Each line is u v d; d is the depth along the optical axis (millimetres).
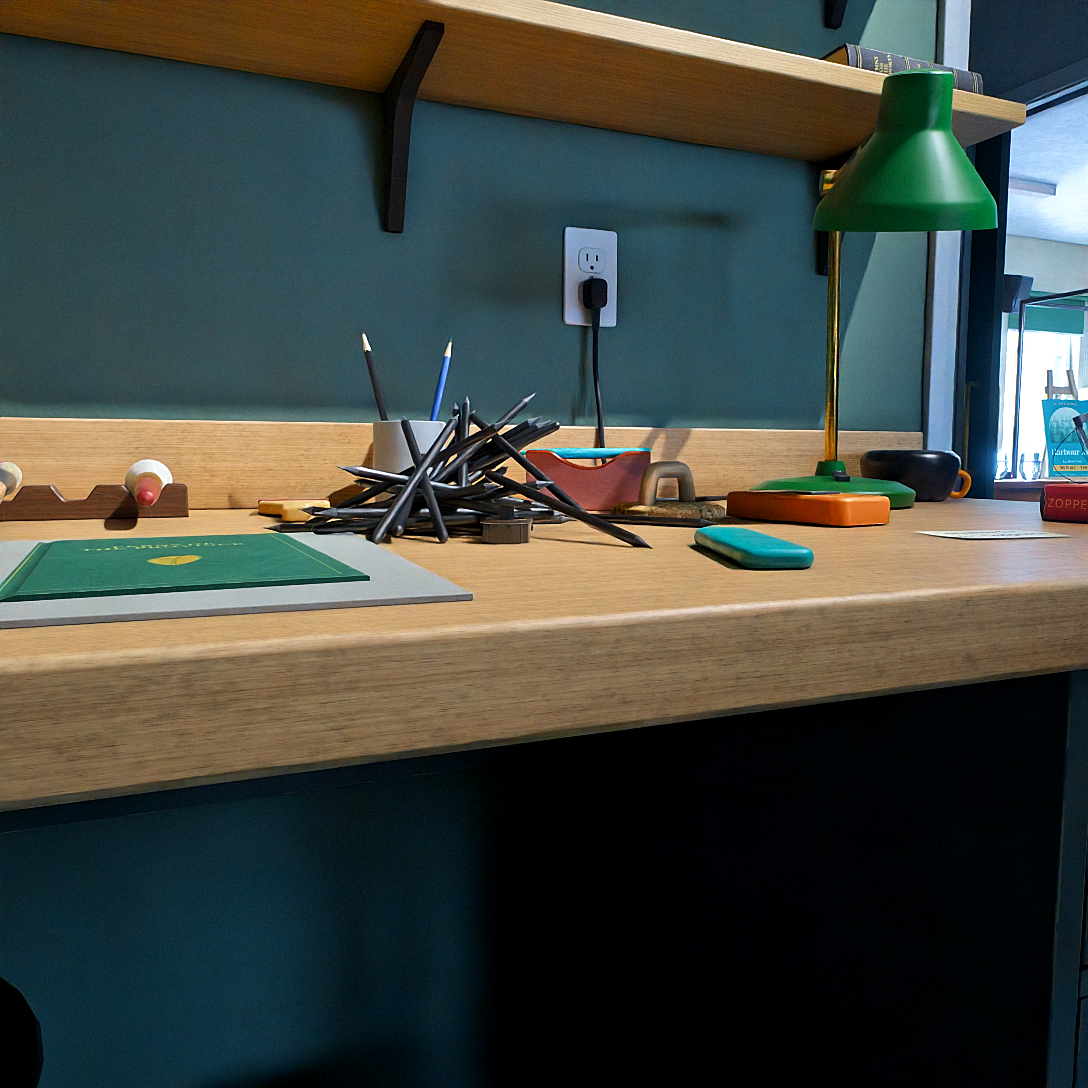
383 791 1032
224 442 902
